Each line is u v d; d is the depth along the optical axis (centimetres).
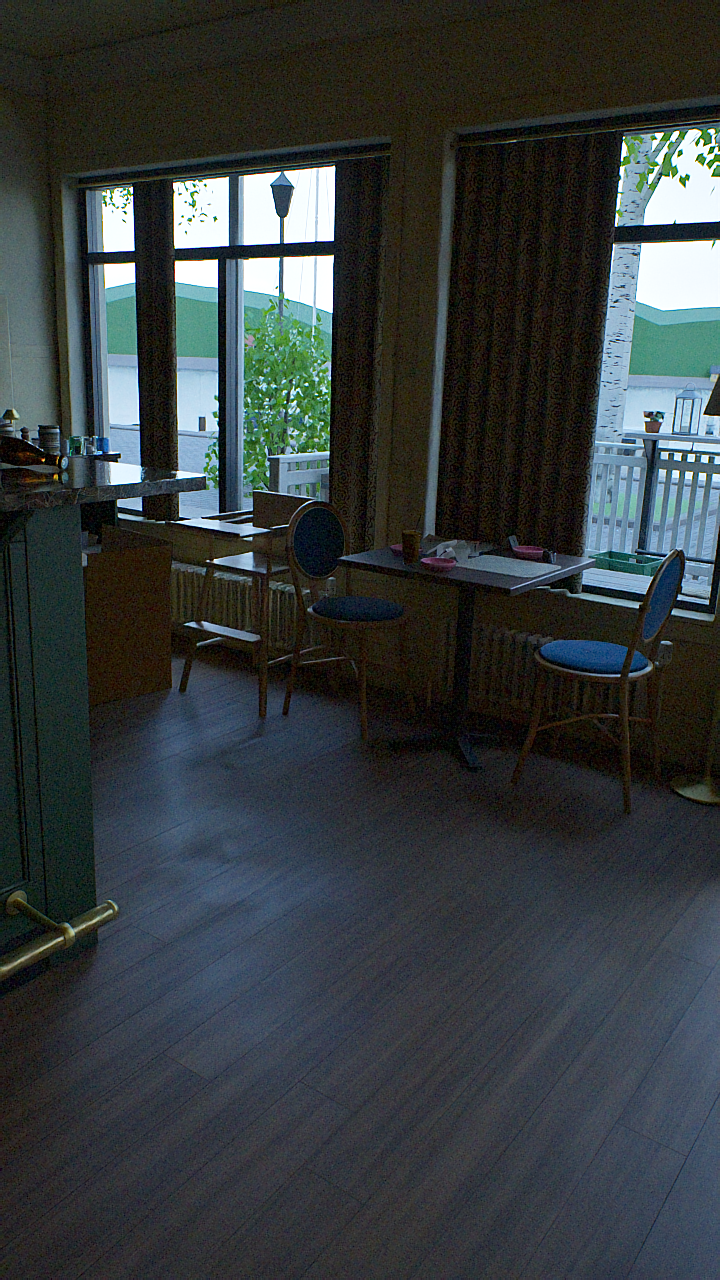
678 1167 178.9
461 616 360.4
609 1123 188.8
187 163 456.2
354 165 403.6
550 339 371.3
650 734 369.9
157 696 417.4
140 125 460.4
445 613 414.4
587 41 334.7
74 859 228.6
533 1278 155.9
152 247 474.6
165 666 424.0
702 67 315.5
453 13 358.7
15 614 202.9
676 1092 197.7
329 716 401.7
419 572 329.3
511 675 392.5
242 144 426.4
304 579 456.4
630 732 362.1
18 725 209.4
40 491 173.2
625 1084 199.4
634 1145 183.7
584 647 340.2
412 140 380.3
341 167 409.6
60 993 220.8
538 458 385.1
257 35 405.1
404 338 400.0
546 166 354.6
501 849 295.5
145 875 272.6
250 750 363.3
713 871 287.3
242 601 467.4
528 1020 217.9
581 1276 156.5
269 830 301.7
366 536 433.8
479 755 367.1
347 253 412.3
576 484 376.7
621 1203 170.7
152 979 227.1
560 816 319.2
